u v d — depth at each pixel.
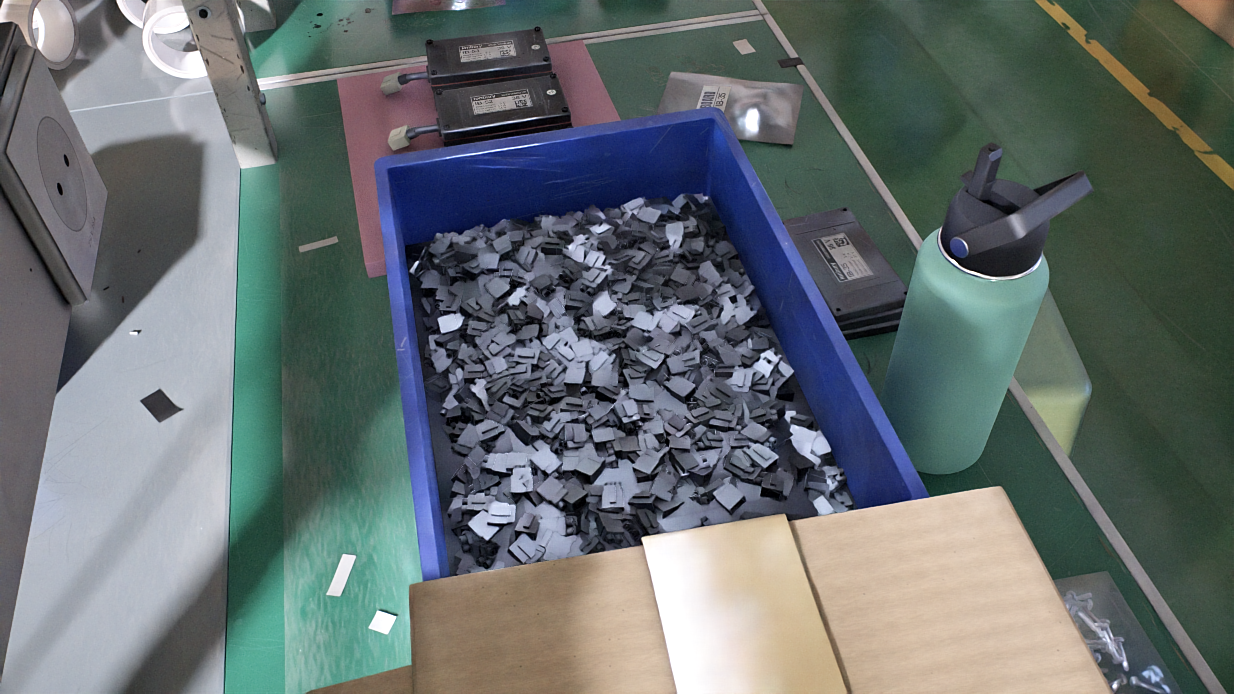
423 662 0.307
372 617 0.748
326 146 1.149
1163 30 2.802
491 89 1.104
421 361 0.805
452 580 0.325
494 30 1.316
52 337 0.428
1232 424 1.864
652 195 0.926
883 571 0.325
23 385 0.392
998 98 2.594
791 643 0.307
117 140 1.167
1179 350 1.991
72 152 0.465
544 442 0.708
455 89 1.106
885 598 0.319
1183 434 1.851
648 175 0.908
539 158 0.868
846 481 0.706
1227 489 1.767
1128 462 1.811
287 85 1.237
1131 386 1.931
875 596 0.319
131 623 0.749
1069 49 2.745
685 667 0.302
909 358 0.760
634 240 0.851
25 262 0.415
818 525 0.338
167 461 0.851
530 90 1.101
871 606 0.317
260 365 0.922
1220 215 2.265
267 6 1.307
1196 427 1.861
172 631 0.744
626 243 0.845
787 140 1.135
